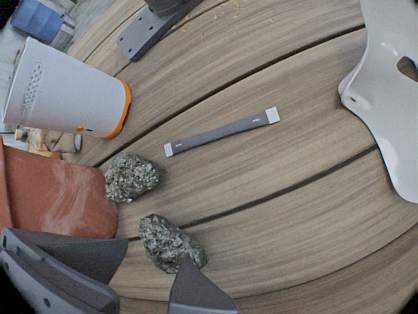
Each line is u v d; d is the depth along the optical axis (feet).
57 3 6.737
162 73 0.563
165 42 0.575
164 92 0.553
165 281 0.508
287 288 0.378
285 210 0.411
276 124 0.436
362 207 0.344
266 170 0.436
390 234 0.302
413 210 0.280
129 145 0.627
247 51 0.471
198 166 0.497
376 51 0.249
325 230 0.372
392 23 0.203
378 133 0.333
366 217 0.337
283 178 0.421
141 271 0.545
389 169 0.310
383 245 0.305
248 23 0.476
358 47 0.364
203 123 0.501
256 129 0.452
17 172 0.248
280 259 0.401
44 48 0.263
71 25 6.451
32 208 0.251
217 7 0.517
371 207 0.335
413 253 0.197
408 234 0.261
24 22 3.636
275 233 0.414
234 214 0.455
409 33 0.190
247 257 0.430
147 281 0.534
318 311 0.241
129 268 0.566
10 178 0.219
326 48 0.398
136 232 0.559
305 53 0.418
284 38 0.437
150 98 0.571
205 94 0.509
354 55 0.369
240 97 0.471
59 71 0.311
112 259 0.267
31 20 3.891
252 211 0.438
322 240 0.371
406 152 0.280
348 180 0.364
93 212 0.459
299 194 0.403
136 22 0.599
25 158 0.303
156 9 0.519
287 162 0.421
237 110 0.471
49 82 0.289
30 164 0.308
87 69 0.414
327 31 0.395
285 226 0.407
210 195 0.479
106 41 0.722
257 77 0.459
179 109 0.534
